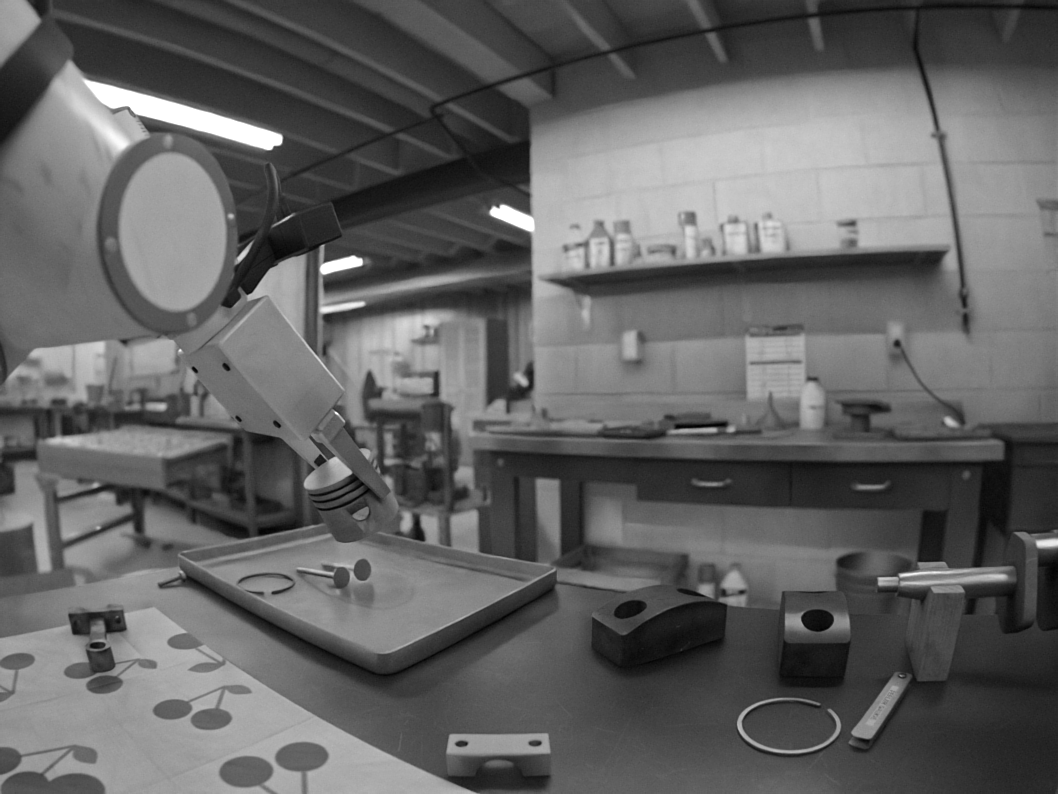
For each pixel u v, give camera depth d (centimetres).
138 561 289.4
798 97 184.2
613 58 202.3
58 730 21.7
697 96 205.5
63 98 12.7
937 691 27.2
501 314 797.8
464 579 59.0
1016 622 26.5
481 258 567.0
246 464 344.8
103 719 24.4
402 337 894.5
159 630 39.2
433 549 66.2
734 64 196.5
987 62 141.3
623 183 223.6
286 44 181.2
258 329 32.6
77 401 749.2
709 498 153.2
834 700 29.6
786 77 185.9
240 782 22.2
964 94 148.7
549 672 38.3
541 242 243.7
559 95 238.1
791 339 190.9
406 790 23.8
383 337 916.7
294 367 34.5
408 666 38.4
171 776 21.2
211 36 172.4
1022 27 129.8
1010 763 17.7
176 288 18.9
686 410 209.8
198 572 51.9
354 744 27.7
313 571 56.8
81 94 13.6
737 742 27.1
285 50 185.6
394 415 599.2
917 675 29.2
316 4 170.4
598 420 209.2
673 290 214.0
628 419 221.9
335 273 633.1
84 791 17.5
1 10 9.2
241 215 400.6
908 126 162.6
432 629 45.5
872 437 137.0
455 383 774.1
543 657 40.8
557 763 26.8
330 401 36.5
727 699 32.2
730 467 150.2
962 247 155.7
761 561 195.8
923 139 160.1
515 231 507.9
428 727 30.5
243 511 366.6
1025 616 25.5
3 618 33.4
